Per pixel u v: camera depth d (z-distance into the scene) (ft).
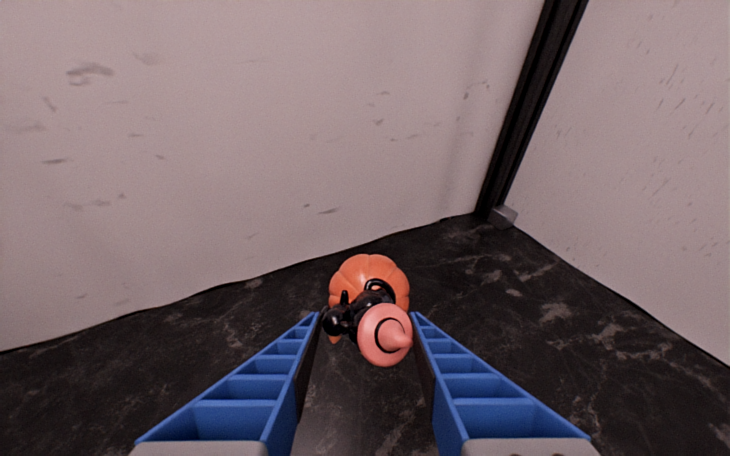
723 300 1.027
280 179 1.156
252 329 1.157
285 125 1.033
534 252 1.597
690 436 0.875
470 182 1.742
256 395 0.282
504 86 1.389
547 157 1.497
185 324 1.171
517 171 1.680
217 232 1.164
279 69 0.916
